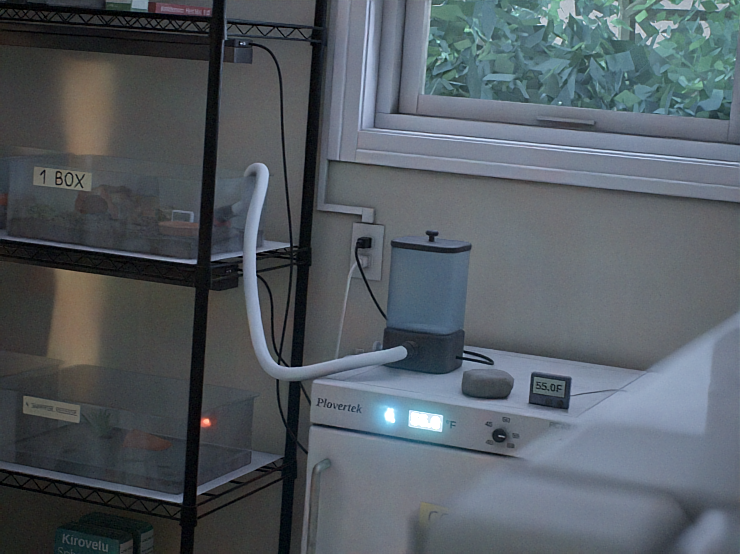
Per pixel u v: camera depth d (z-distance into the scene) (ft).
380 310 11.042
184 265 10.078
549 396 9.265
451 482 9.253
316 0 11.123
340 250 11.428
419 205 11.172
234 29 11.575
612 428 0.876
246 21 10.115
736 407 0.955
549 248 10.851
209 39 10.776
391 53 11.353
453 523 0.692
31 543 12.666
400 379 9.742
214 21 9.823
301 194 11.501
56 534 11.587
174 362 12.022
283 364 11.683
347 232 11.395
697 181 10.398
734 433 0.886
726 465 0.812
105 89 12.022
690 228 10.480
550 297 10.881
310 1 11.333
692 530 0.750
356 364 9.606
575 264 10.793
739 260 10.381
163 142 11.880
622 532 0.682
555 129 10.961
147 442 11.304
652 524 0.702
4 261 12.507
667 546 0.699
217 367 11.890
